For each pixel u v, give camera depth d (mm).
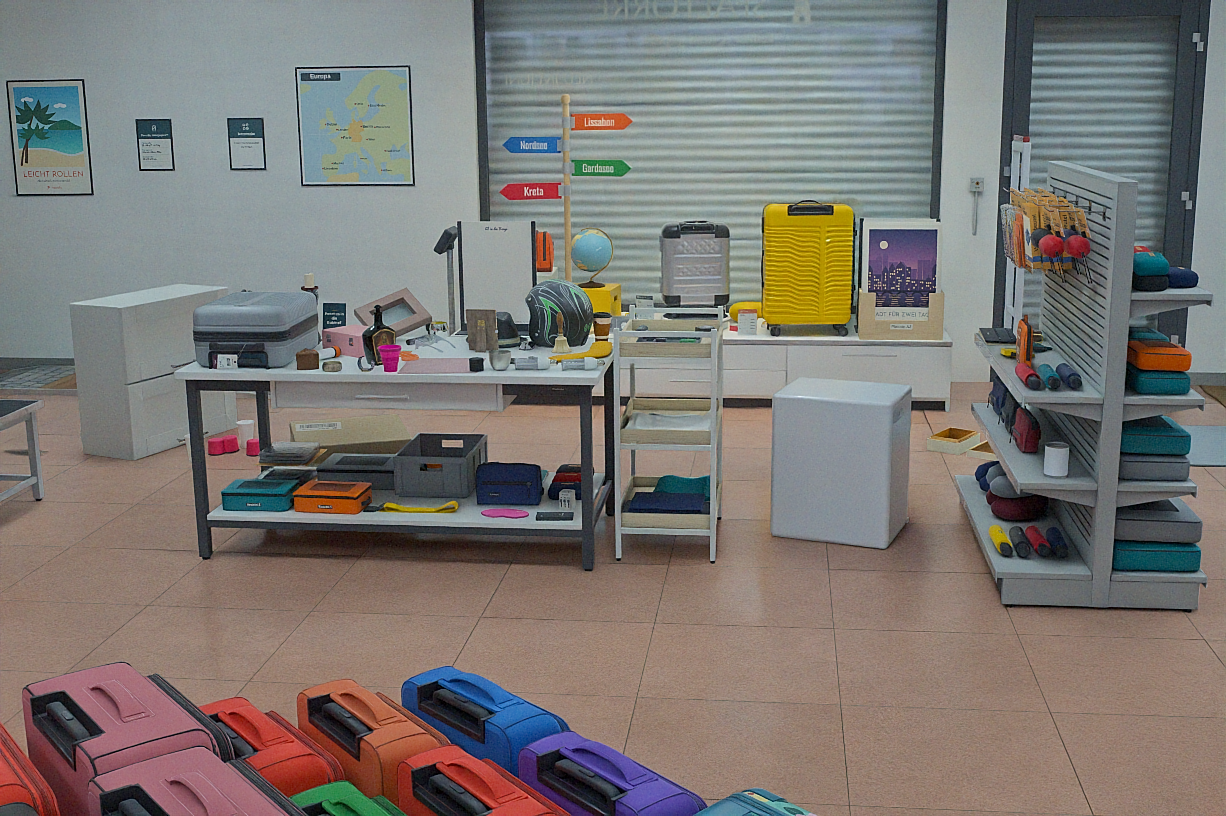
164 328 7074
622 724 4032
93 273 9093
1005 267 8430
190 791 2298
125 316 6822
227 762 2486
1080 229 4812
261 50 8652
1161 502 4981
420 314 5873
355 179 8758
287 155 8778
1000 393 5721
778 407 5568
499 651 4564
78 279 9114
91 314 6892
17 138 8948
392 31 8537
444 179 8699
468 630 4743
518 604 4978
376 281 8890
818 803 3574
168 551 5582
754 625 4762
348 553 5541
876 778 3699
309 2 8555
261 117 8744
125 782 2331
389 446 6253
